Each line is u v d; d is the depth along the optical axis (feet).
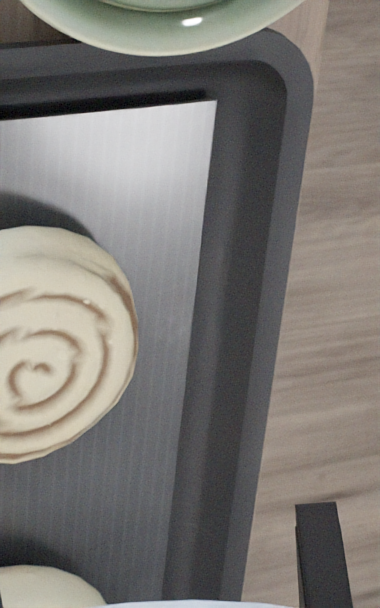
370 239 5.833
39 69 1.494
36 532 1.833
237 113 1.665
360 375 6.154
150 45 1.361
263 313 1.751
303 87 1.624
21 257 1.553
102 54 1.513
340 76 5.419
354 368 6.123
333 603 0.503
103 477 1.832
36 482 1.796
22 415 1.608
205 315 1.789
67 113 1.579
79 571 1.891
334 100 5.458
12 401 1.590
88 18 1.331
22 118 1.560
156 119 1.622
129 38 1.352
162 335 1.764
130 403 1.794
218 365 1.816
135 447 1.829
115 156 1.624
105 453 1.816
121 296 1.605
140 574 1.934
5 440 1.623
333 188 5.646
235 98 1.656
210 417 1.852
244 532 1.910
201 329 1.798
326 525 0.531
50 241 1.581
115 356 1.627
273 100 1.635
